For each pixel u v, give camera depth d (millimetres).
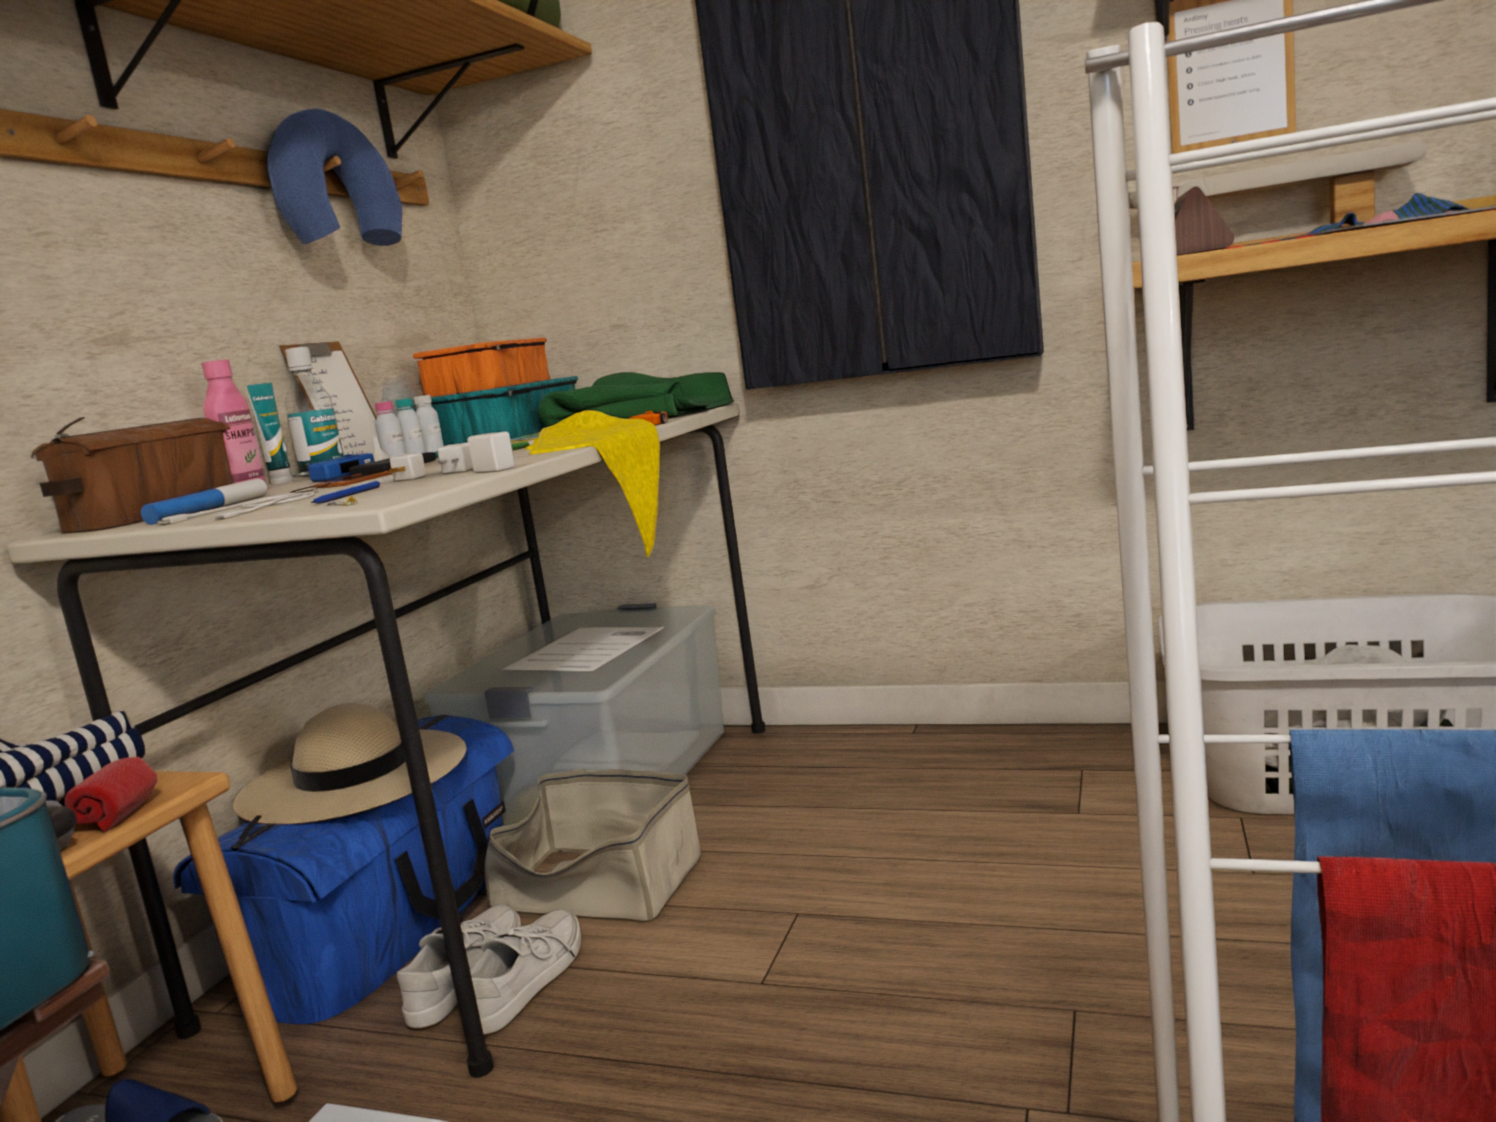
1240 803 1746
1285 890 1518
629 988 1501
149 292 1631
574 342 2379
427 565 2230
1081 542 2125
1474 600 1834
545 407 2111
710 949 1569
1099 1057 1239
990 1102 1192
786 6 1949
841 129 1970
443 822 1717
